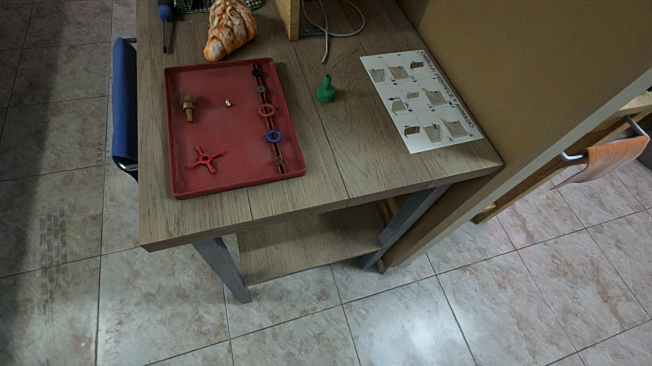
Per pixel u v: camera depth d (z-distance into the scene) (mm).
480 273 1341
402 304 1237
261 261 961
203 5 683
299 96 582
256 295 1189
